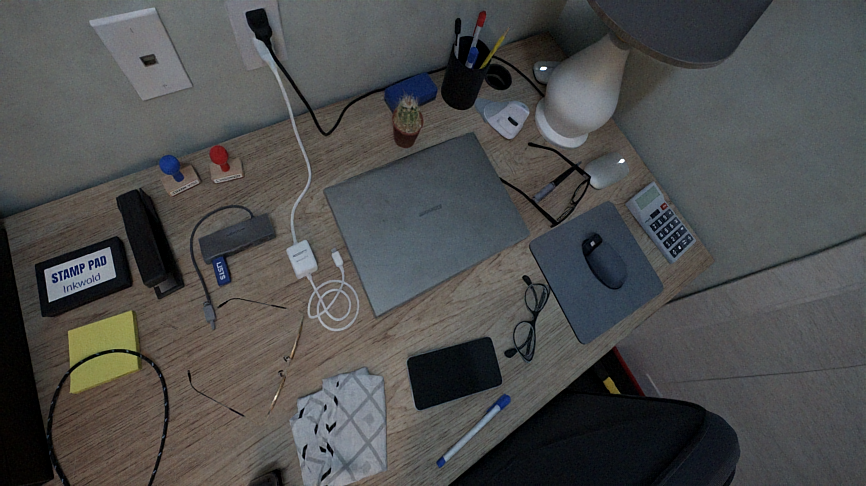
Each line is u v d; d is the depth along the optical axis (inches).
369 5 23.28
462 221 25.10
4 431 15.40
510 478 17.93
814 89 22.18
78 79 17.77
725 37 18.07
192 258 21.50
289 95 25.68
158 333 19.93
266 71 23.09
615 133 32.09
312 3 21.10
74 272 19.56
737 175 27.42
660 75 29.65
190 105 22.11
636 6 17.94
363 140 26.83
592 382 42.27
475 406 21.75
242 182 23.92
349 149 26.33
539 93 31.86
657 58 18.86
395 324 22.57
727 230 29.41
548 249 26.37
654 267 27.80
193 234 22.03
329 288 22.57
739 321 33.53
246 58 21.39
